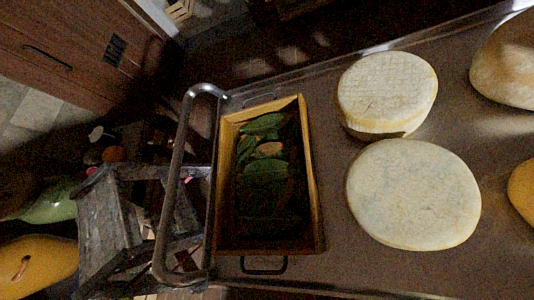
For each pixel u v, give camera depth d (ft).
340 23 5.233
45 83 4.317
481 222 0.920
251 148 1.462
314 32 5.478
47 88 4.334
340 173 1.222
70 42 4.720
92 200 2.587
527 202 0.804
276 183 1.290
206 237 1.351
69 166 4.787
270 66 5.677
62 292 3.844
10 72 3.962
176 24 8.721
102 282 2.023
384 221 0.861
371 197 0.910
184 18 8.465
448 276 0.901
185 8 8.112
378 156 0.959
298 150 1.346
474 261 0.889
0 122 4.075
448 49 1.233
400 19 4.594
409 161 0.902
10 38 4.009
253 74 5.830
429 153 0.883
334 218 1.148
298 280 1.111
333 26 5.291
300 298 3.470
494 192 0.939
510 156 0.963
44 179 3.710
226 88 6.074
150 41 6.458
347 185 0.967
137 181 6.136
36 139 4.417
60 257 3.602
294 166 1.261
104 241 2.246
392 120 0.939
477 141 1.024
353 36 4.936
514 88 0.915
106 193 2.540
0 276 3.118
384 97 0.988
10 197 3.513
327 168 1.263
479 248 0.896
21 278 3.217
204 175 3.922
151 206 5.036
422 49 1.293
